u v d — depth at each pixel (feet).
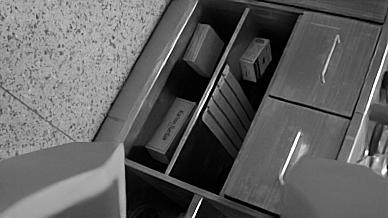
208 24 6.370
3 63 4.347
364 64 4.636
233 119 6.045
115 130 5.714
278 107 4.773
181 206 6.688
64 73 5.070
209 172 5.898
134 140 5.626
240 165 4.639
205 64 6.217
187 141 5.236
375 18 4.824
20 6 4.339
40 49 4.696
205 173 5.811
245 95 6.149
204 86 6.706
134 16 5.811
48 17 4.673
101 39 5.424
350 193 0.240
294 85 4.819
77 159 0.284
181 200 5.960
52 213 0.227
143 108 5.617
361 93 4.485
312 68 4.831
